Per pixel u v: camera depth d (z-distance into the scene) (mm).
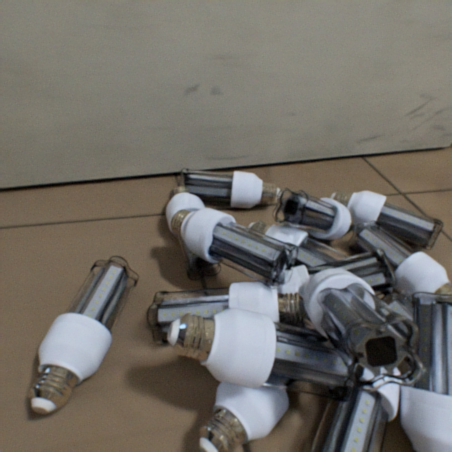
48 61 385
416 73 546
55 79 398
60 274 365
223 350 212
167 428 261
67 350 254
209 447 224
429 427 235
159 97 446
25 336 309
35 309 330
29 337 308
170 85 441
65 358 253
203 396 282
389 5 467
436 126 631
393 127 601
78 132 442
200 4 396
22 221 424
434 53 535
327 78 504
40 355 260
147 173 508
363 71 515
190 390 284
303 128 544
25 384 278
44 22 365
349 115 556
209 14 405
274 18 430
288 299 284
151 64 419
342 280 246
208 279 376
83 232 417
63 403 248
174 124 475
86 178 484
